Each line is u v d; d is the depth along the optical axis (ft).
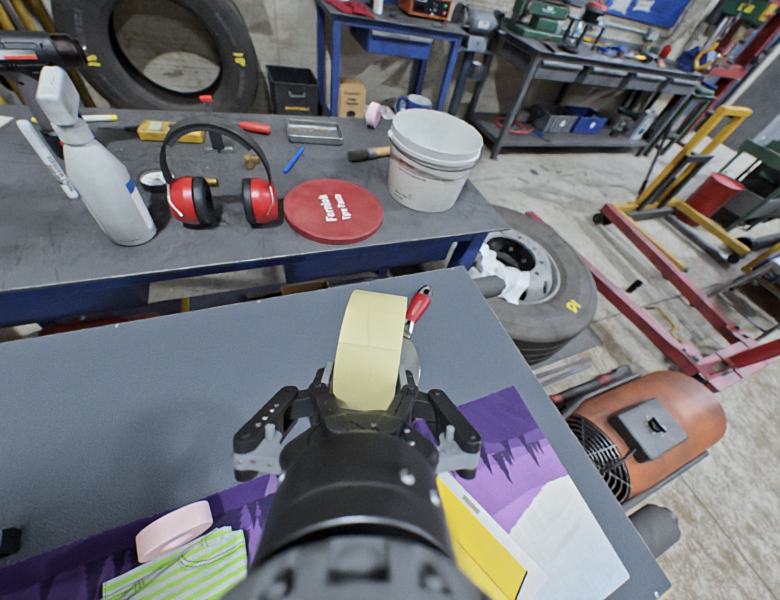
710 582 3.898
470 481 1.608
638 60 9.980
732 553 4.157
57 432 1.408
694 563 3.996
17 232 1.722
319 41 7.712
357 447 0.421
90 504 1.282
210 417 1.563
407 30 6.969
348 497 0.345
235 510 1.356
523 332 4.518
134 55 6.930
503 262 6.724
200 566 1.201
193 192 1.808
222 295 4.499
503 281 2.799
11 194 1.876
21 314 1.960
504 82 10.634
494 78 10.395
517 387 2.008
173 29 6.844
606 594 1.425
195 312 1.900
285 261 2.163
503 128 9.455
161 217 1.992
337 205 2.341
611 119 13.575
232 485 1.411
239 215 2.139
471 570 1.294
